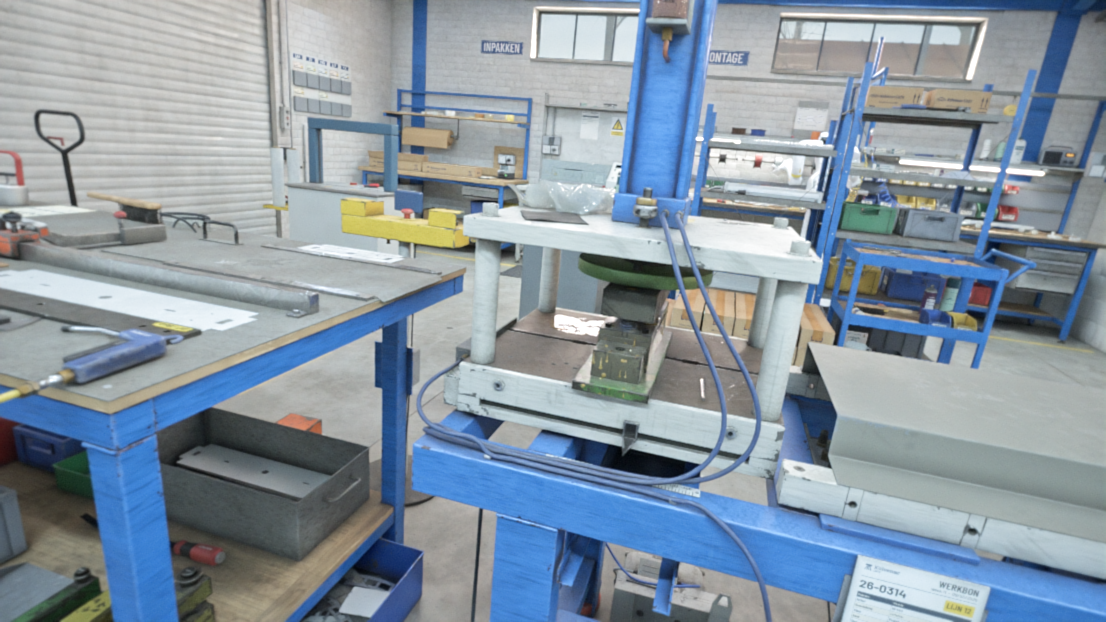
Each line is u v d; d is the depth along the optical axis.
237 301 1.015
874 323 3.085
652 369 0.997
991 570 0.735
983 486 0.815
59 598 1.098
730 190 3.782
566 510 0.858
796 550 0.768
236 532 1.456
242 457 1.740
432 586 1.685
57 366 0.700
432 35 6.797
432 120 7.056
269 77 5.247
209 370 0.754
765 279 1.185
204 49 4.576
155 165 4.330
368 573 1.654
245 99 5.031
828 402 1.210
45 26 3.532
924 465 0.831
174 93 4.390
